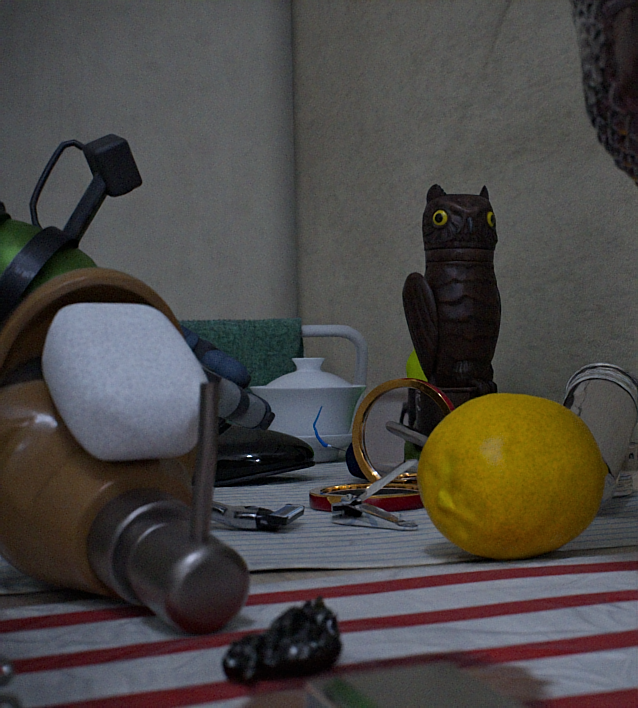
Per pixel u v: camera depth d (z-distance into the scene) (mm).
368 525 680
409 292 1006
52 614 465
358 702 260
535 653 394
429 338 998
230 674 362
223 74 1868
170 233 1834
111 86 1806
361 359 1395
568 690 350
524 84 1163
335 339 1726
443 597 485
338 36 1693
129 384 453
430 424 812
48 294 490
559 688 353
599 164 1034
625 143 434
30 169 1762
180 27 1846
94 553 456
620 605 464
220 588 426
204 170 1855
